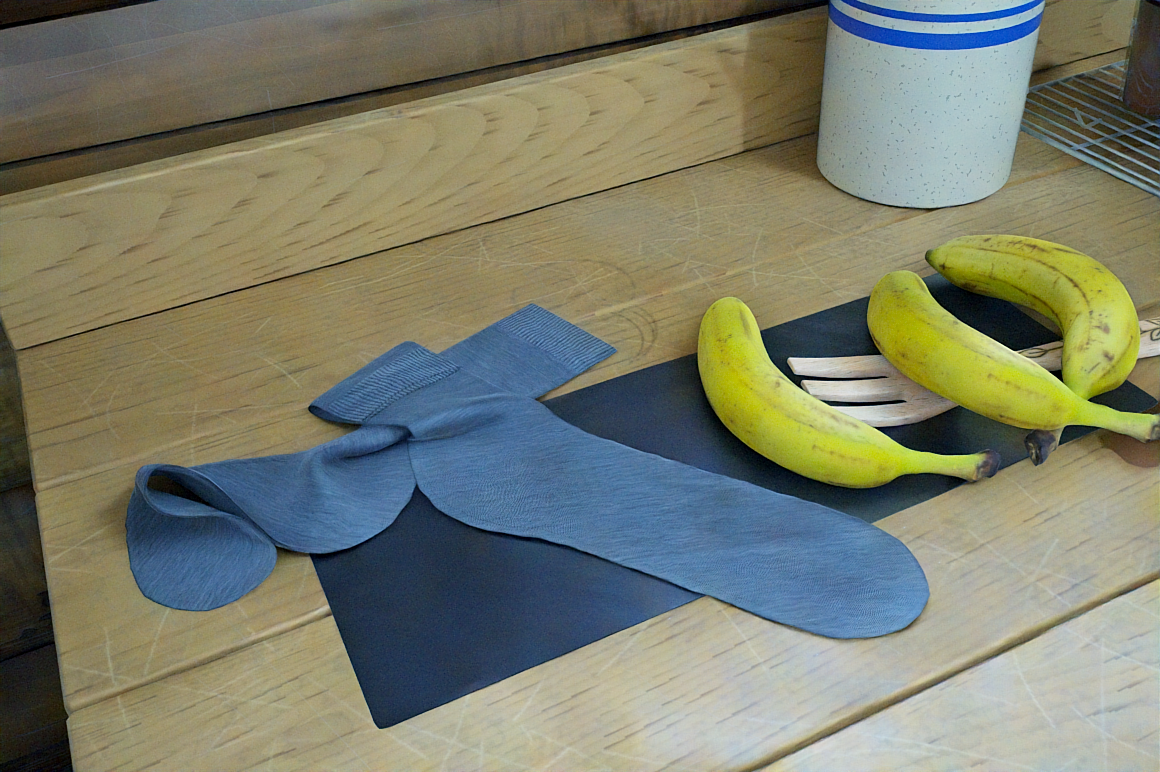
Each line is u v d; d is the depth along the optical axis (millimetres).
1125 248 694
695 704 443
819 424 523
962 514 519
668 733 433
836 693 444
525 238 741
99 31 644
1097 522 511
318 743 438
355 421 575
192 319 683
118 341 668
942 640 462
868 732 429
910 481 536
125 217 649
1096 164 752
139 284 674
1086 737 423
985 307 649
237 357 649
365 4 695
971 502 525
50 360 656
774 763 421
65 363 653
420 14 708
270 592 502
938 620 470
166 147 680
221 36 667
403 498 541
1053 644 458
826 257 703
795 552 500
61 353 661
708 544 507
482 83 747
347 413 585
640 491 537
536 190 761
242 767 431
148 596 502
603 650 467
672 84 764
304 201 692
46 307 656
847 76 723
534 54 752
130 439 594
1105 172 773
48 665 866
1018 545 502
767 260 708
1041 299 599
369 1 695
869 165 739
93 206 637
